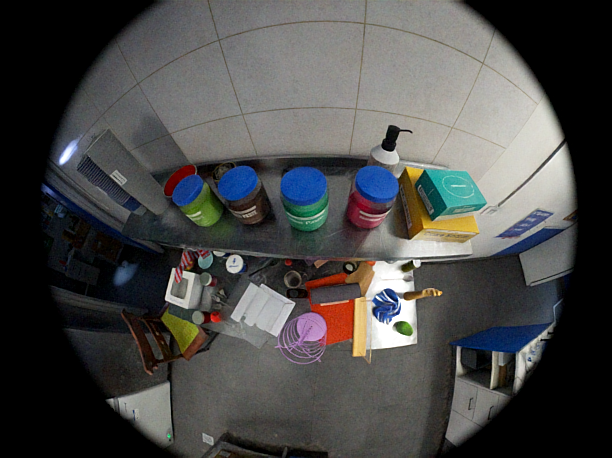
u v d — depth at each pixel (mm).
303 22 167
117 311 967
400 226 381
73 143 249
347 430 806
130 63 147
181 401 889
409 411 820
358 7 130
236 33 176
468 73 171
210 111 337
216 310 736
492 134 271
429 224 303
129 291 1559
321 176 307
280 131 407
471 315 1223
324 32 184
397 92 274
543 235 772
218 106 327
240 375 1161
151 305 1488
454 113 272
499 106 193
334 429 826
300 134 415
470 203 254
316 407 983
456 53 147
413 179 367
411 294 656
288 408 982
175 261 1812
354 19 153
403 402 896
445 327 1234
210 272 844
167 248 1916
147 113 295
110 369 403
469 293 1360
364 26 162
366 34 176
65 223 1078
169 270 1747
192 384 1040
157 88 239
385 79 254
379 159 331
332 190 447
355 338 627
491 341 725
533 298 998
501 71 119
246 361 1244
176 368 1114
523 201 458
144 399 551
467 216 304
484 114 235
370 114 339
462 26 90
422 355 1135
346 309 718
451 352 1071
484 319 1149
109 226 1078
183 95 280
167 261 1814
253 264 861
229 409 934
